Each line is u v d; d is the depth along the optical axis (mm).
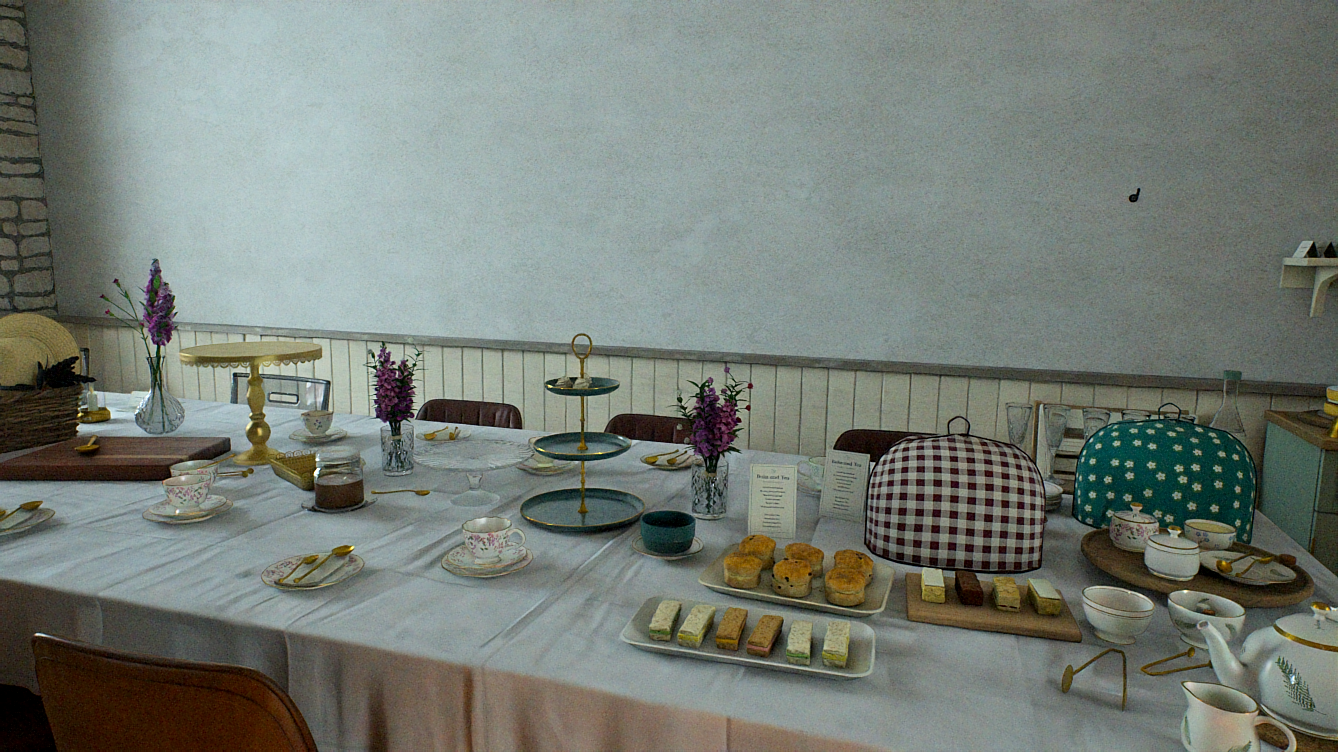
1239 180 2551
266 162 3697
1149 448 1722
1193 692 984
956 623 1299
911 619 1316
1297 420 2376
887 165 2864
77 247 4122
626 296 3238
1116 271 2687
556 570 1501
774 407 3063
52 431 2509
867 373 2937
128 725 1057
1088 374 2688
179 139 3832
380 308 3611
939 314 2876
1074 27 2634
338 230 3625
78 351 2481
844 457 1819
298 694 1287
